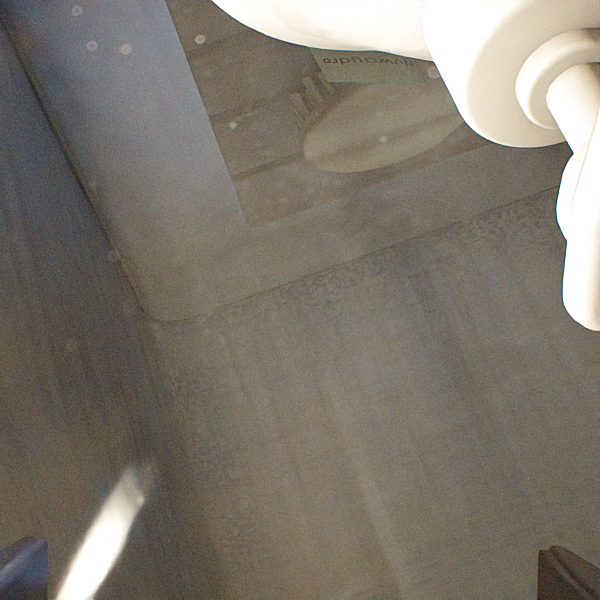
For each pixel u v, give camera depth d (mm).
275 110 914
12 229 930
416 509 1408
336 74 718
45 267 1008
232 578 1386
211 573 1332
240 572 1396
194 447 1477
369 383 1500
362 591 1371
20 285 886
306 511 1431
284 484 1452
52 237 1094
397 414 1472
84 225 1322
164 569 1054
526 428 1435
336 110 871
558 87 206
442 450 1439
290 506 1437
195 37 856
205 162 1566
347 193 986
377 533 1402
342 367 1517
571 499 1383
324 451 1465
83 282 1176
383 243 1601
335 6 229
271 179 957
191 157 1556
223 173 1585
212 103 896
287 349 1543
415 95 884
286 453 1472
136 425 1184
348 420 1480
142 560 970
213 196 1607
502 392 1463
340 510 1424
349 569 1387
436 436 1449
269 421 1497
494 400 1460
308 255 1611
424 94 886
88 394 995
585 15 204
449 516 1397
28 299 896
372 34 232
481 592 1348
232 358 1551
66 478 812
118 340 1267
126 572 894
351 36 235
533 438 1427
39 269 979
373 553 1391
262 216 980
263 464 1470
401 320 1536
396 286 1562
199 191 1595
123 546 916
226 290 1606
